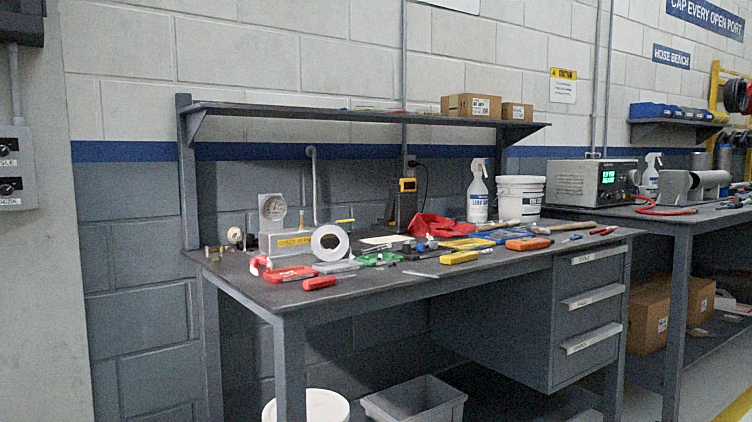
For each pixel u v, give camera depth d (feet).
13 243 3.872
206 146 4.778
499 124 6.332
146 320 4.601
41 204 3.959
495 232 5.306
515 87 7.537
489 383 6.638
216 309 4.721
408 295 3.731
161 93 4.483
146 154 4.457
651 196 9.069
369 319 6.239
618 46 9.262
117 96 4.270
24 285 3.943
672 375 6.443
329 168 5.654
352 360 6.138
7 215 3.831
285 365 3.103
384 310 6.376
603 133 9.243
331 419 4.368
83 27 4.066
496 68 7.229
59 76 3.947
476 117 5.967
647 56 9.990
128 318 4.503
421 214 5.957
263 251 4.393
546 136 8.151
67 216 4.077
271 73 5.110
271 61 5.097
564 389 6.453
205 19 4.666
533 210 6.425
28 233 3.926
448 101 6.111
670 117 9.603
